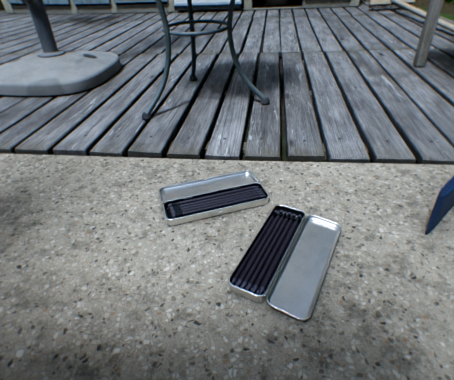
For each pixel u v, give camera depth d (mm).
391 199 647
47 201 686
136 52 1694
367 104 1024
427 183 685
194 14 2681
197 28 2175
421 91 1092
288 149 816
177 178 738
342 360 399
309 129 901
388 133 861
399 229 578
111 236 592
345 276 499
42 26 1257
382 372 386
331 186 690
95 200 682
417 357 399
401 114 955
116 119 1019
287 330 432
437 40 1631
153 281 505
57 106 1110
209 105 1076
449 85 1125
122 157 826
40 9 1234
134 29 2227
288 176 727
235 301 470
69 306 476
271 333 430
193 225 606
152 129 939
